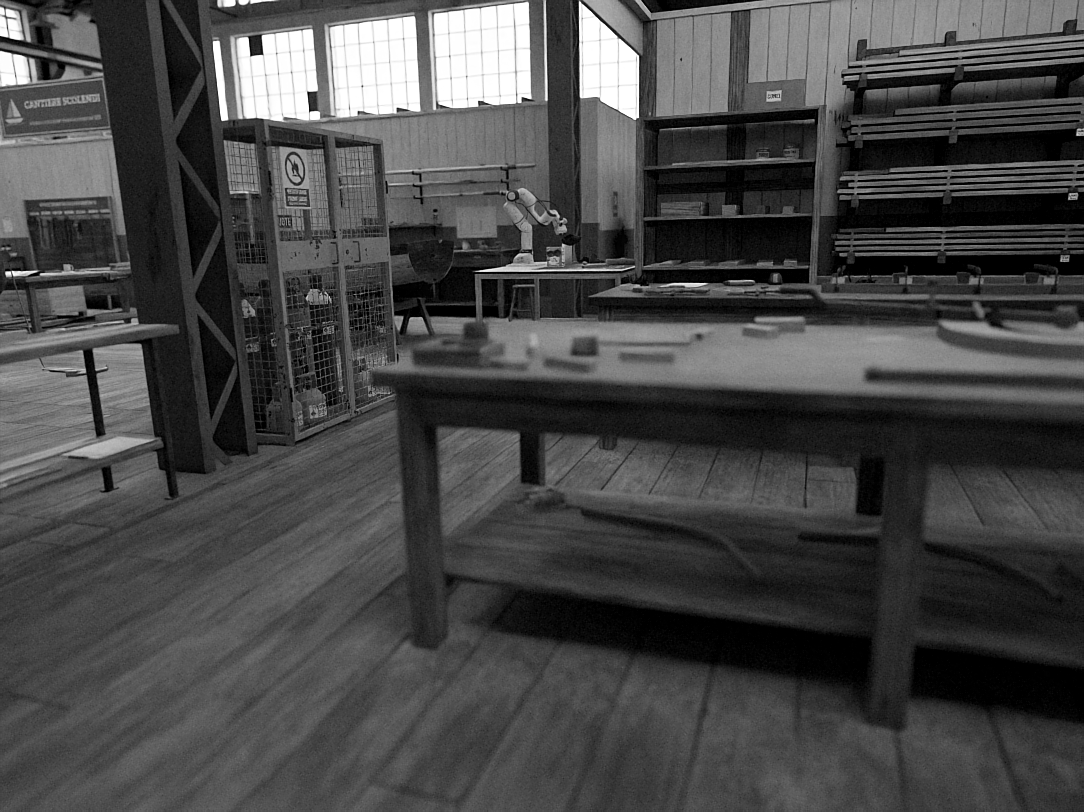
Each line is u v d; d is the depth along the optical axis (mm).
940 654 2143
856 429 1709
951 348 2148
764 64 5800
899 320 3563
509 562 2322
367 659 2188
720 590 2113
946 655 2138
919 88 5507
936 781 1662
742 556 2271
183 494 3603
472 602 2507
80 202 12901
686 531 2505
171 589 2651
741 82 5880
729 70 5892
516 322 2970
